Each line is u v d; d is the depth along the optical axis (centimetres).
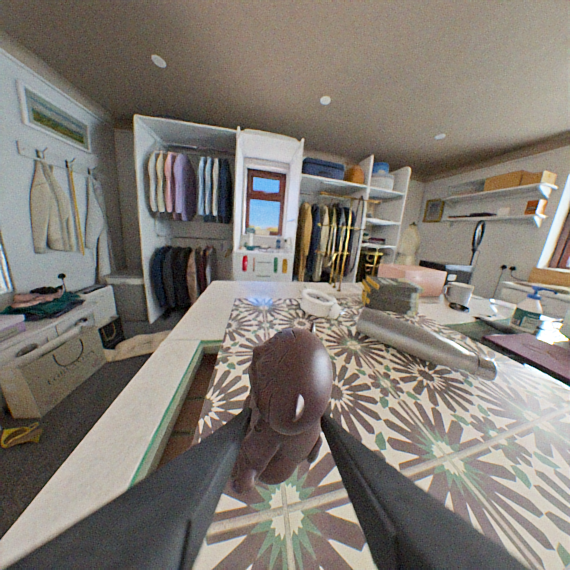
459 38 78.4
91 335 110.3
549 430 20.6
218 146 185.2
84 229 153.2
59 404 88.3
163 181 155.9
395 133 164.0
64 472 14.2
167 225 204.3
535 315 47.1
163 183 156.7
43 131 113.6
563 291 110.5
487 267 191.2
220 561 10.8
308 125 166.9
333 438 6.8
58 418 81.7
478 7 66.0
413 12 71.1
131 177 191.1
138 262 212.8
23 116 102.2
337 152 218.1
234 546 11.5
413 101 122.1
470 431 20.5
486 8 65.8
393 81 107.8
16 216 104.4
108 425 18.4
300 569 10.8
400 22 75.5
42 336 94.8
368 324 38.8
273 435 8.4
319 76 110.4
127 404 21.0
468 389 27.1
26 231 110.2
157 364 28.0
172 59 103.5
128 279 165.3
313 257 208.3
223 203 172.0
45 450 69.0
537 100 104.7
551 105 106.5
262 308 53.5
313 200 241.7
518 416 22.5
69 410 86.2
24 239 109.3
